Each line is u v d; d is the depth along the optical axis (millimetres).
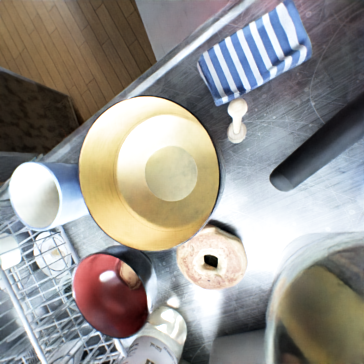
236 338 238
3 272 218
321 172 202
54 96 1158
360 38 181
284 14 187
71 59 1266
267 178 218
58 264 572
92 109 1259
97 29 1186
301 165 135
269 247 225
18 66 1408
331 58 189
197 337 266
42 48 1326
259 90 211
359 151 190
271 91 207
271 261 226
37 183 244
